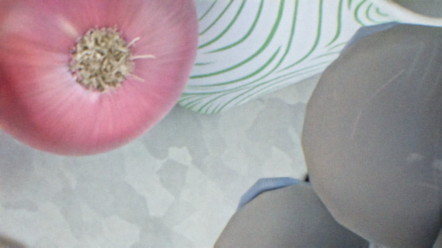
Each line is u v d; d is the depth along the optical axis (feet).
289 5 1.046
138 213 1.201
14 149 1.130
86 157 1.181
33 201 1.126
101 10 0.943
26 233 1.111
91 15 0.941
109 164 1.196
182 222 1.234
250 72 1.164
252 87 1.200
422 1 1.136
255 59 1.138
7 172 1.118
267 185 0.379
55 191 1.145
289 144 1.369
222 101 1.250
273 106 1.371
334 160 0.285
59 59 0.950
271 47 1.108
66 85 0.960
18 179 1.123
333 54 1.095
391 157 0.273
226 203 1.280
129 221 1.191
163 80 0.999
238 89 1.209
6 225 1.100
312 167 0.295
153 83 0.991
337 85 0.286
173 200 1.235
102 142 1.024
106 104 0.979
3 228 1.097
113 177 1.195
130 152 1.218
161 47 0.979
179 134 1.267
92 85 0.955
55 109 0.979
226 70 1.178
